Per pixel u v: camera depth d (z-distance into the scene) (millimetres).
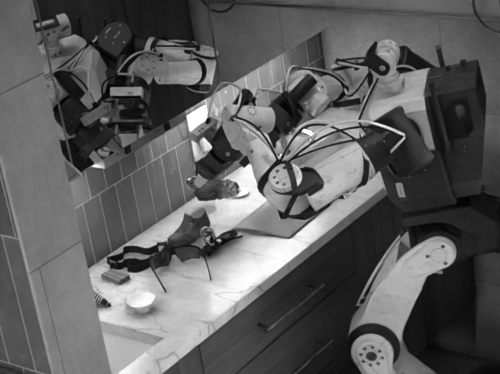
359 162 3035
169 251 3500
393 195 3303
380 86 3255
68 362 2229
